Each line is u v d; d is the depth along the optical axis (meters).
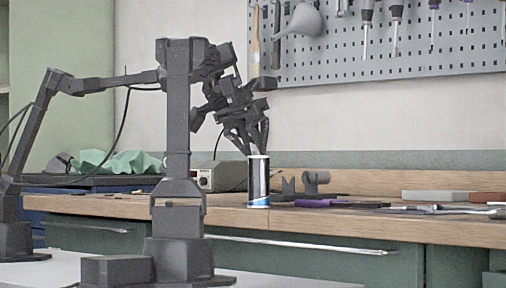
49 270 2.669
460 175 3.158
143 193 3.770
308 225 2.526
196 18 4.226
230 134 2.806
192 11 4.247
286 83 3.763
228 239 2.773
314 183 3.052
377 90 3.463
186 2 4.278
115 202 3.183
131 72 4.587
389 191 3.380
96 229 3.280
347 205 2.678
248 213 2.699
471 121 3.164
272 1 3.823
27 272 2.623
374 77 3.432
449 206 2.670
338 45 3.561
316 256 2.580
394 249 2.367
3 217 2.911
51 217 3.591
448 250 2.344
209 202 3.070
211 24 4.150
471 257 2.374
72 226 3.393
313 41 3.655
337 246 2.463
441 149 3.254
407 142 3.361
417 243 2.334
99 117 4.651
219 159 4.107
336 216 2.453
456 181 3.170
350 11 3.517
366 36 3.391
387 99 3.428
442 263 2.336
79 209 3.346
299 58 3.710
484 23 3.090
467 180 3.137
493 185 3.064
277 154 3.845
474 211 2.260
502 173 3.039
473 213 2.261
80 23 4.614
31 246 2.958
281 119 3.828
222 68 2.724
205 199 2.406
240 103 2.777
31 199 3.593
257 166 2.749
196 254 2.359
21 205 4.188
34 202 3.577
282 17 3.780
